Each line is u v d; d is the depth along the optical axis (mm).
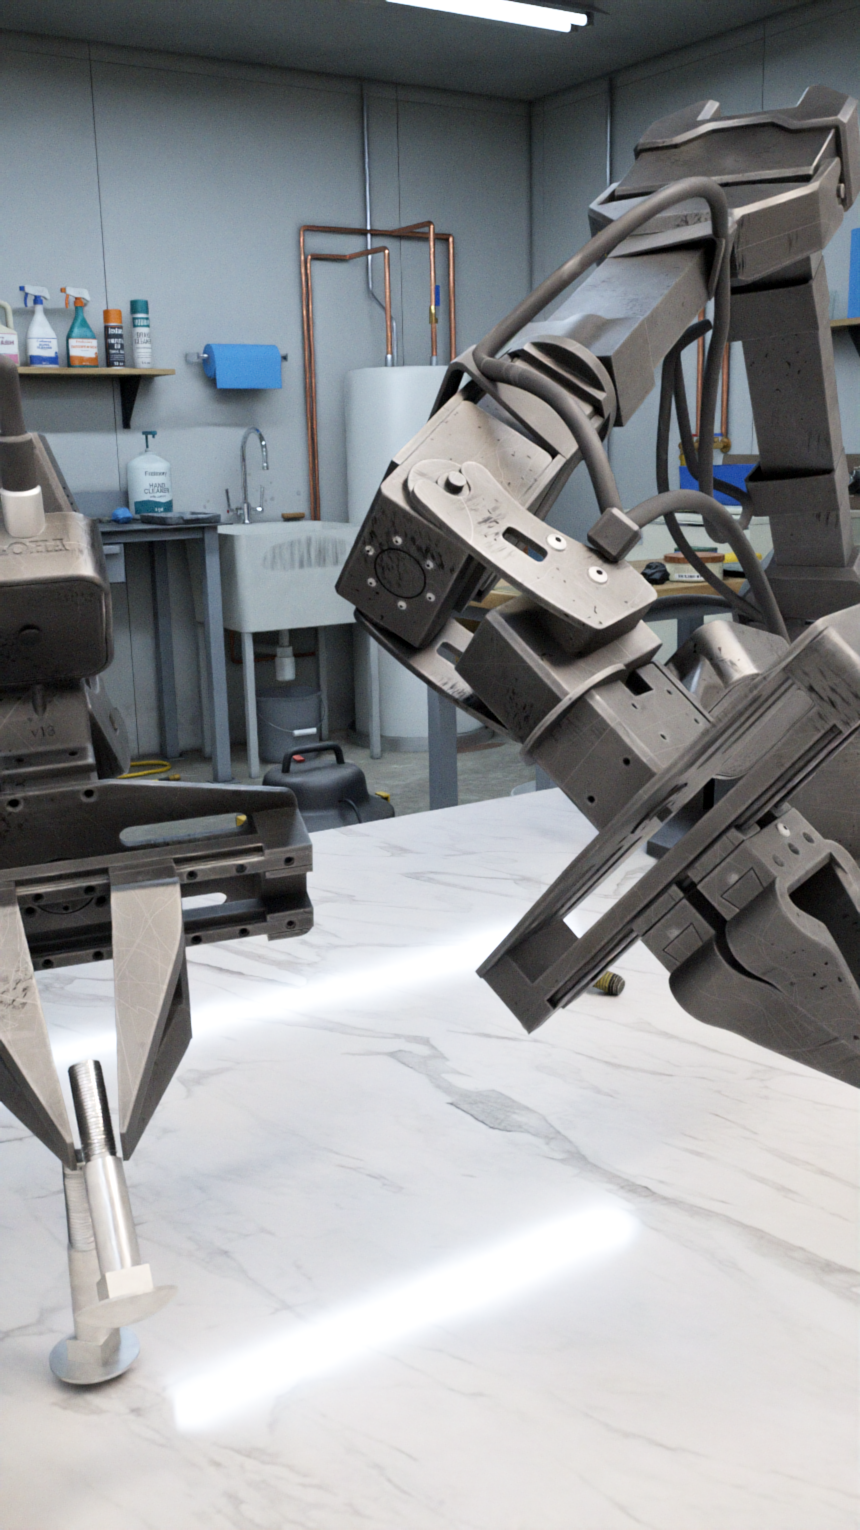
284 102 5125
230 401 5221
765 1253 436
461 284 5667
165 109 4895
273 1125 524
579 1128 517
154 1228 457
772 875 354
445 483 393
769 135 610
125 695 5206
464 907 763
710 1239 444
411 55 4970
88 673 421
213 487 5246
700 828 364
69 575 385
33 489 386
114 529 4446
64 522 395
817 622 337
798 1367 383
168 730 5218
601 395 464
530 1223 455
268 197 5157
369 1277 428
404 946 706
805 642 337
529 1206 465
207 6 4367
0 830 418
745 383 4909
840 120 593
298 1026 612
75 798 420
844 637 338
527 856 854
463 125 5541
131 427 5035
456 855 859
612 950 389
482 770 4981
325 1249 443
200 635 5159
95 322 4897
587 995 640
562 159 5569
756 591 498
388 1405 371
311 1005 635
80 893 412
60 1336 402
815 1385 375
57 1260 440
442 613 410
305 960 690
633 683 408
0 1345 399
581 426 404
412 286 5548
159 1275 431
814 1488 339
